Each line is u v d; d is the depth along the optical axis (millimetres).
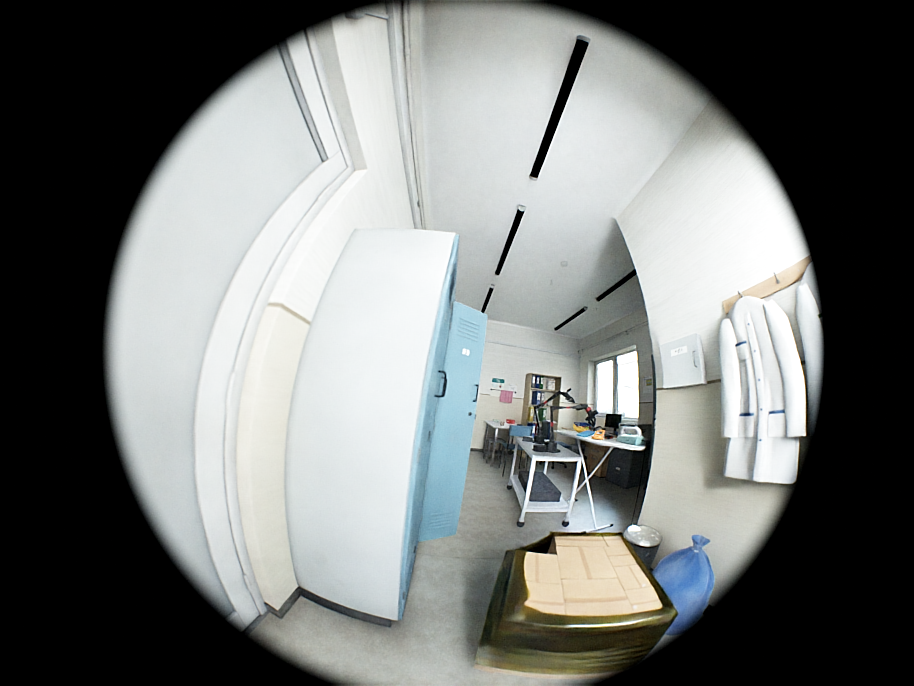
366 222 790
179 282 139
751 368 280
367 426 523
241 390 353
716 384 509
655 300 1016
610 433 2738
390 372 569
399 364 577
